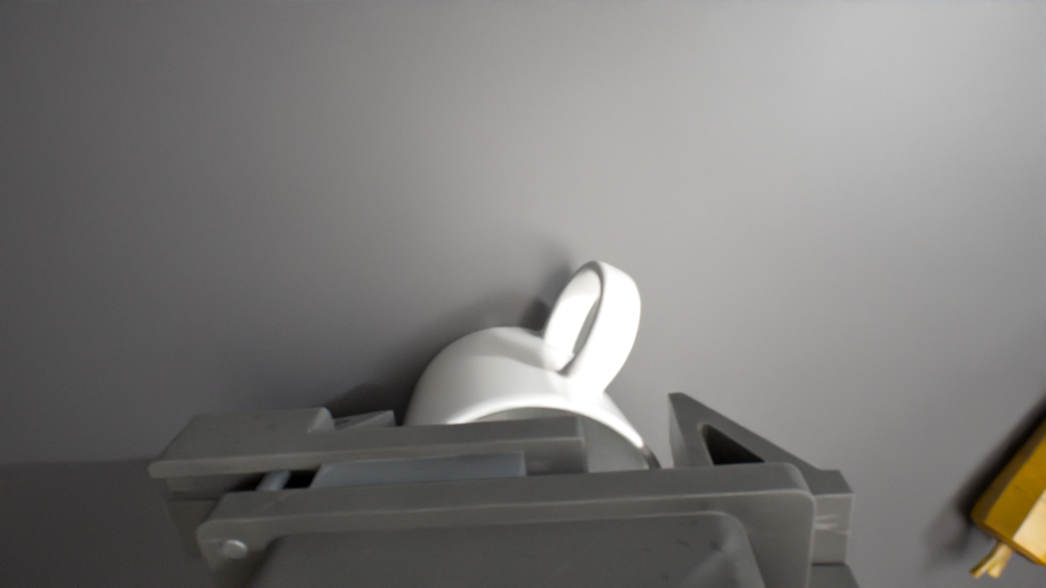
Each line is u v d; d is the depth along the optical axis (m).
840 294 0.273
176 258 0.241
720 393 0.273
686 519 0.102
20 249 0.235
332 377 0.253
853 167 0.267
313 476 0.129
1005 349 0.285
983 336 0.283
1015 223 0.278
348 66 0.240
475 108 0.247
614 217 0.258
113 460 0.248
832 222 0.269
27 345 0.239
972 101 0.269
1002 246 0.279
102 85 0.231
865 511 0.287
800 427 0.279
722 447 0.158
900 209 0.272
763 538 0.105
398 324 0.254
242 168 0.240
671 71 0.254
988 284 0.280
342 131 0.243
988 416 0.288
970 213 0.275
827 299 0.273
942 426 0.286
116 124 0.233
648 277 0.263
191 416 0.249
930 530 0.292
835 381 0.278
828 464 0.282
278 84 0.238
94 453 0.247
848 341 0.276
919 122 0.268
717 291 0.267
